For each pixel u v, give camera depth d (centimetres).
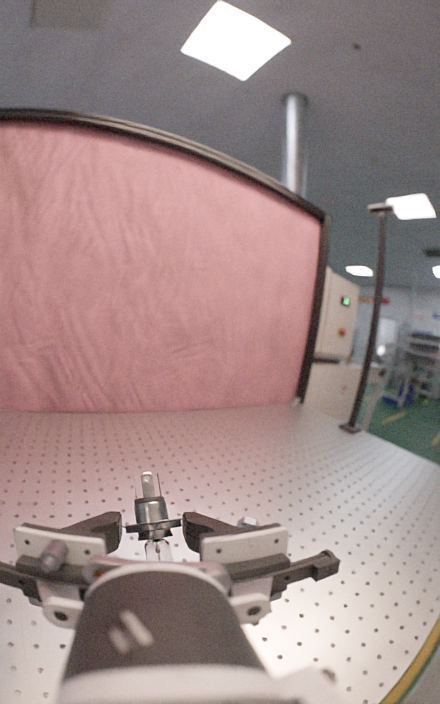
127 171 49.8
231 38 78.0
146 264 57.7
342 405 134.7
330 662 8.9
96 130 42.6
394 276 556.5
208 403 75.0
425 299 544.5
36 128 35.2
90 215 48.7
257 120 174.1
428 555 19.2
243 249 69.6
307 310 87.9
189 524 13.6
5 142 32.4
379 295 61.6
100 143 44.2
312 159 218.6
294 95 126.9
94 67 100.9
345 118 137.3
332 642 11.2
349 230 383.2
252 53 90.9
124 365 60.5
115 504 30.2
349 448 56.4
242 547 9.1
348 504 34.3
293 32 62.0
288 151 140.7
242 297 72.9
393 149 149.9
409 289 589.8
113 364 59.3
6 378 46.8
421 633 8.0
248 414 74.9
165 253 59.2
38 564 6.5
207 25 66.6
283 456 51.0
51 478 31.6
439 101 63.5
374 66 66.9
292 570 8.3
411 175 174.4
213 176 60.2
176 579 5.6
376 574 19.2
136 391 63.3
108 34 67.1
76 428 49.1
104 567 6.3
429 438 240.5
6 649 5.8
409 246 352.7
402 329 599.9
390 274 552.2
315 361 125.0
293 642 12.2
